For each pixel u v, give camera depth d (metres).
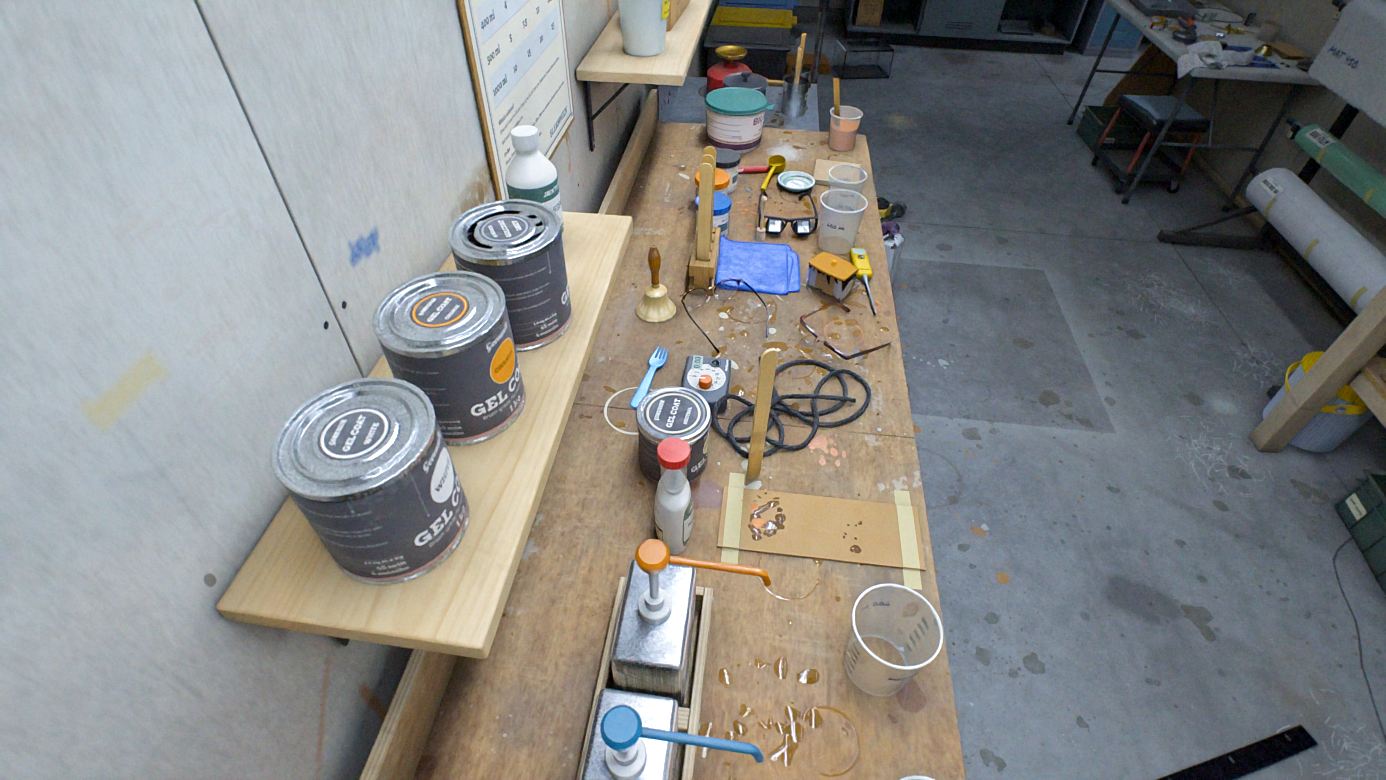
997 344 2.658
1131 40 5.017
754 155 1.890
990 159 3.830
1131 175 3.466
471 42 0.821
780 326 1.346
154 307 0.422
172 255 0.432
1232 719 1.634
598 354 1.284
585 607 0.912
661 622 0.741
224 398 0.489
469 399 0.571
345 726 0.695
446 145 0.799
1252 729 1.616
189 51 0.428
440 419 0.582
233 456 0.503
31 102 0.337
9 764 0.354
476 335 0.539
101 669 0.407
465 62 0.826
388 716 0.715
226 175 0.470
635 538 0.992
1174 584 1.901
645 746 0.626
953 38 5.169
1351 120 2.709
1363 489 1.988
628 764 0.595
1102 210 3.425
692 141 1.953
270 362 0.534
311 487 0.434
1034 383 2.498
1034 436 2.308
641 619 0.748
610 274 0.799
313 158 0.561
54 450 0.367
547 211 0.683
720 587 0.935
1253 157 3.231
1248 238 3.149
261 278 0.515
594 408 1.182
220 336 0.479
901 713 0.813
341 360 0.631
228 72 0.463
